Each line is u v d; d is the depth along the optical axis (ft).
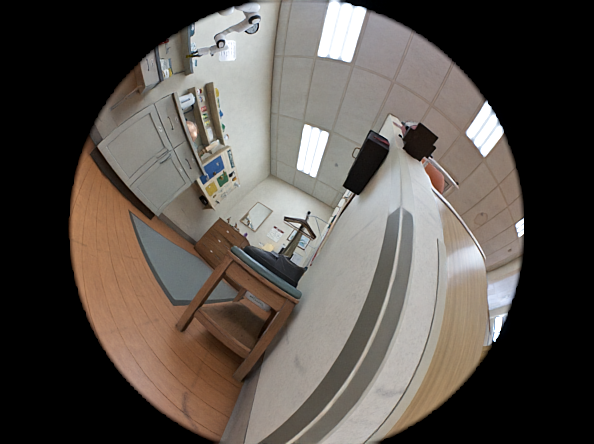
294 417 0.177
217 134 5.020
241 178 9.055
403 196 0.646
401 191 0.668
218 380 0.670
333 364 0.332
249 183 10.290
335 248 1.813
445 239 0.618
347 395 0.191
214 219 8.696
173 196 3.629
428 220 0.615
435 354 0.252
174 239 4.456
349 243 1.280
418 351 0.260
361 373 0.234
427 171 2.045
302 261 8.823
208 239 7.091
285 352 0.843
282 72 4.462
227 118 4.981
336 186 9.402
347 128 5.807
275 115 7.171
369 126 5.064
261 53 3.080
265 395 0.448
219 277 1.422
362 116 4.855
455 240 0.645
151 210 2.941
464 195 3.642
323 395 0.222
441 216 0.738
